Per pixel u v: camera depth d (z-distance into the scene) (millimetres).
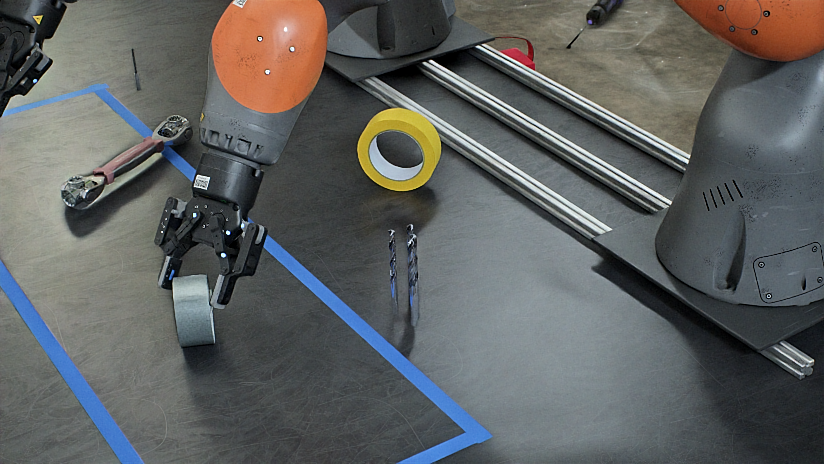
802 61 1390
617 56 4191
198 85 2060
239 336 1465
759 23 1256
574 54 4215
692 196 1467
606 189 1731
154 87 2059
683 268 1480
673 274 1495
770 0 1242
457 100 1984
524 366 1401
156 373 1409
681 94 3930
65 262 1612
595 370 1391
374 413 1340
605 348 1425
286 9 1381
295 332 1468
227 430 1323
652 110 3841
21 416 1352
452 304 1507
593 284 1535
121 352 1445
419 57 2065
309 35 1391
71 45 2220
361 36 2056
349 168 1804
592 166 1752
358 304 1513
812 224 1415
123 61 2153
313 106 1980
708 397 1346
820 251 1429
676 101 3889
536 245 1614
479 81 2041
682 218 1485
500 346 1434
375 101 1989
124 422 1339
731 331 1402
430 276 1560
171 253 1448
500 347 1432
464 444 1293
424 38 2080
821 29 1261
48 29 1555
